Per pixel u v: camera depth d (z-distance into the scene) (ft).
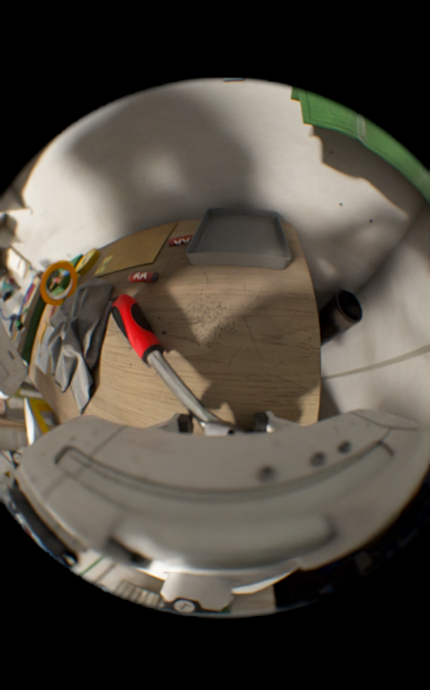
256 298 0.525
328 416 1.510
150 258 0.635
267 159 0.284
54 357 0.475
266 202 0.604
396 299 0.555
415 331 0.380
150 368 0.489
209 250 0.606
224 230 0.650
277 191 0.499
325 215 0.544
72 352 0.463
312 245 0.846
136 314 0.443
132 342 0.414
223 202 0.651
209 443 0.194
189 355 0.489
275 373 0.451
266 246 0.590
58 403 0.481
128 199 0.515
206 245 0.619
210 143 0.202
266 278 0.547
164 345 0.507
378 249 0.532
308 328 0.479
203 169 0.394
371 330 0.934
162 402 0.455
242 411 0.429
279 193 0.510
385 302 0.701
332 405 1.486
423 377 0.278
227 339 0.493
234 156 0.295
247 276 0.556
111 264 0.688
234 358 0.475
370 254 0.630
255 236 0.618
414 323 0.385
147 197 0.549
